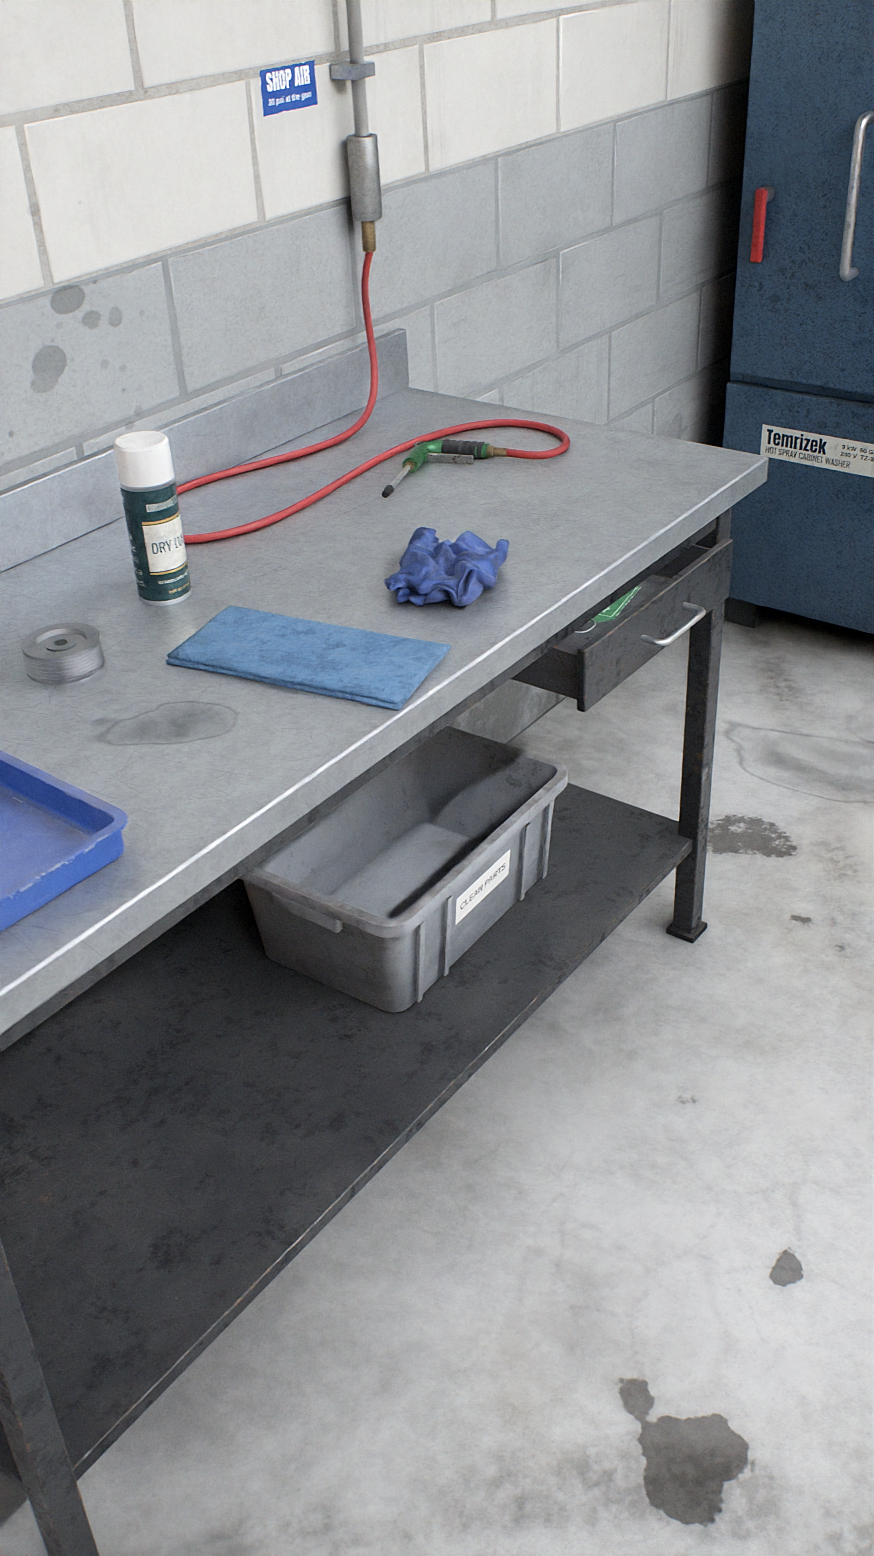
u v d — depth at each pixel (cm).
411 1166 217.4
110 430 200.8
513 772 238.3
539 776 235.3
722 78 307.8
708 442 355.2
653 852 245.1
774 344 317.2
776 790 298.4
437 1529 170.1
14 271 180.5
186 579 179.8
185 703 158.0
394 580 175.8
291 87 208.2
